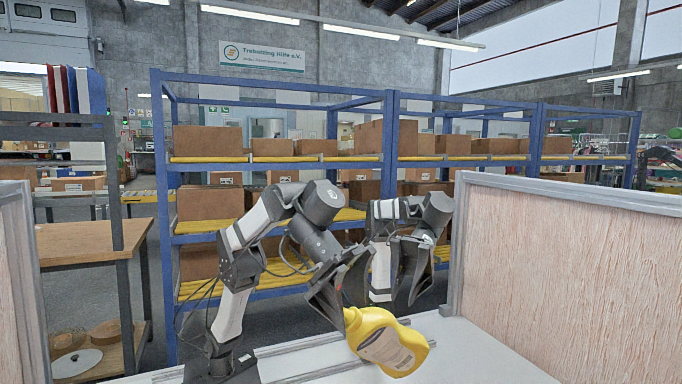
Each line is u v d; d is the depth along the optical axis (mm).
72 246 1650
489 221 1157
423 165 2225
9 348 737
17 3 11362
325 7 15296
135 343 1990
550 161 2697
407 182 3185
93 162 1636
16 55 11542
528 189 969
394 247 680
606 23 11065
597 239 839
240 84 1713
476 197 1208
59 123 1496
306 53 15418
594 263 848
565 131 12437
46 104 10914
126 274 1659
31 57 11700
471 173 1174
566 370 925
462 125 11758
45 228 1966
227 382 884
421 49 17705
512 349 1089
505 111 2821
